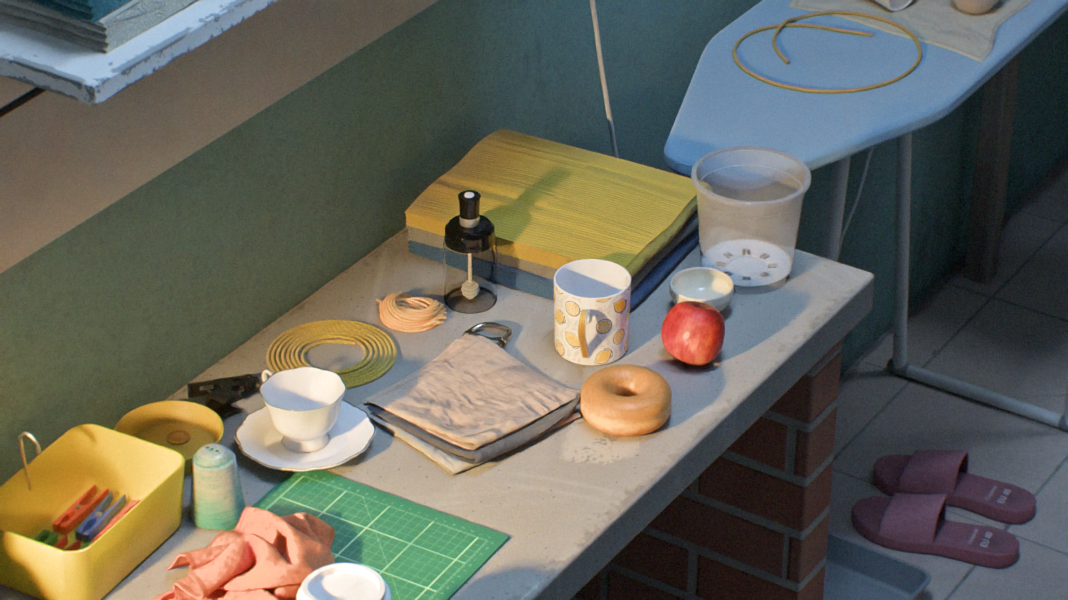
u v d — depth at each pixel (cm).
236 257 279.2
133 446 256.1
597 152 340.4
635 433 267.6
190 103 264.7
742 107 328.2
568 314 277.5
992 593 385.4
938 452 404.4
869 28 347.2
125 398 269.8
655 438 268.8
